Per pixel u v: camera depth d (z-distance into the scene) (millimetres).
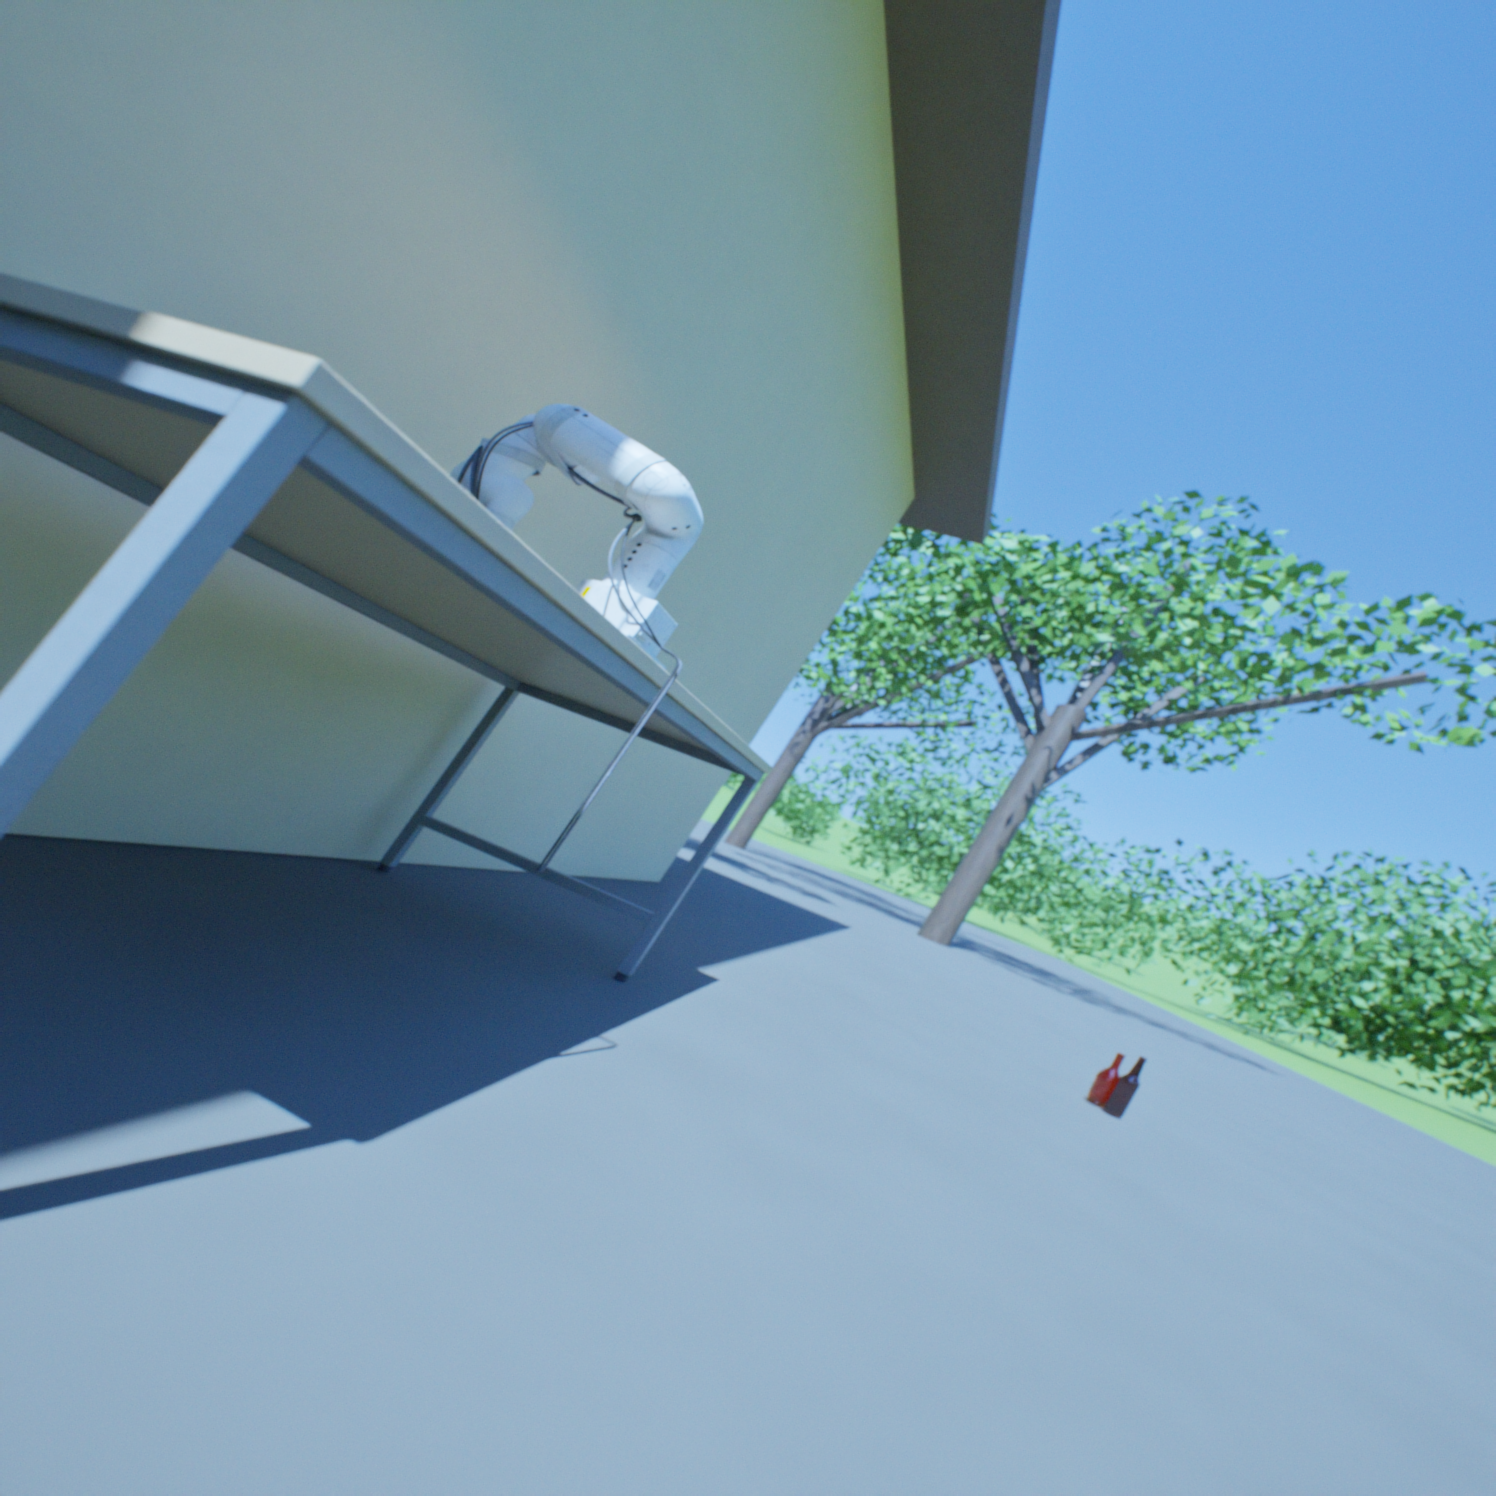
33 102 1017
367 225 1438
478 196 1589
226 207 1246
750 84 2059
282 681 1789
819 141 2424
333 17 1237
